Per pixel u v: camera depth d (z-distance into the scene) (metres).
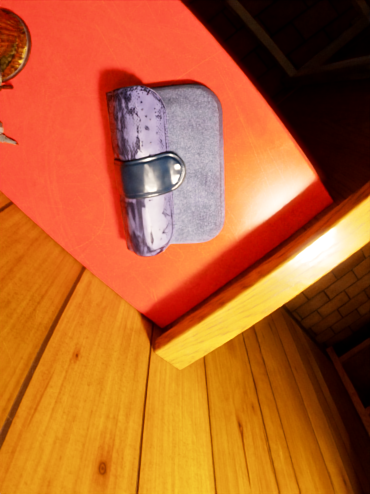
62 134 0.329
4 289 0.278
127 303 0.452
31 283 0.316
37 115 0.316
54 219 0.380
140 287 0.435
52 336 0.293
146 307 0.453
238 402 0.514
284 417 0.627
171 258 0.414
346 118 0.539
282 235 0.404
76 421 0.247
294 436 0.598
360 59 0.555
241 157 0.353
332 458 0.684
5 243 0.317
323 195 0.378
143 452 0.280
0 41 0.219
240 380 0.582
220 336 0.407
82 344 0.322
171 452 0.309
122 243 0.401
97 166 0.350
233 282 0.431
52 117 0.319
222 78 0.309
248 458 0.413
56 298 0.335
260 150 0.349
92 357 0.321
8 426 0.192
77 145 0.337
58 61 0.289
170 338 0.414
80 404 0.264
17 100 0.305
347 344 1.807
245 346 0.732
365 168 0.383
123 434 0.278
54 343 0.290
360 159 0.407
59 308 0.329
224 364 0.575
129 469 0.251
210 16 0.958
